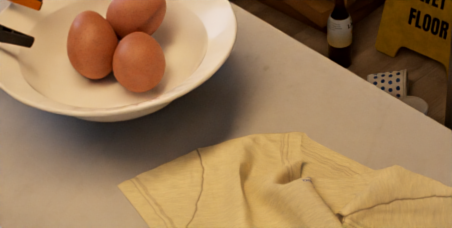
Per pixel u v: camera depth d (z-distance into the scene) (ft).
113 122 4.177
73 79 4.277
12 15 4.250
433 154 4.023
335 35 9.008
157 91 4.217
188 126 4.154
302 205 3.681
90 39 4.167
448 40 8.944
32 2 4.242
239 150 3.981
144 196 3.874
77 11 4.402
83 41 4.166
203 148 4.053
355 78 4.349
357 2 9.544
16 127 4.164
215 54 4.074
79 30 4.185
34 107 3.831
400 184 3.805
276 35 4.562
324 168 3.970
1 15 4.221
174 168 3.976
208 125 4.157
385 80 8.802
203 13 4.299
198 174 3.951
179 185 3.912
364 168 3.967
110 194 3.894
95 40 4.169
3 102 4.273
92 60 4.172
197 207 3.831
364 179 3.865
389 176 3.824
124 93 4.228
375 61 9.311
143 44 4.132
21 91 3.920
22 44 4.095
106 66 4.206
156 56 4.138
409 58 9.334
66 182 3.942
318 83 4.330
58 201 3.872
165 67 4.321
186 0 4.366
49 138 4.116
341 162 3.992
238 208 3.758
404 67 9.246
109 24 4.258
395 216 3.749
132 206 3.850
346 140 4.085
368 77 8.862
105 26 4.219
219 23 4.215
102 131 4.140
